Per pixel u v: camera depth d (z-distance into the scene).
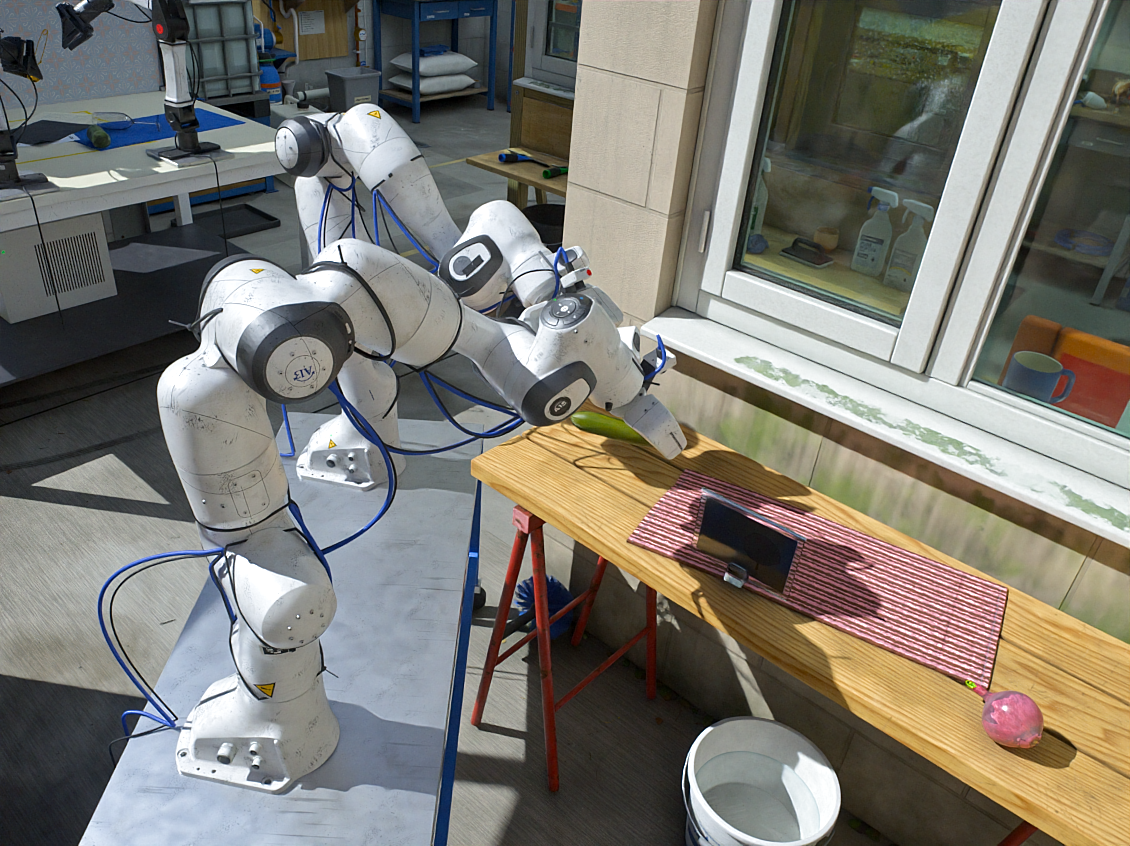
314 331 0.855
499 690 2.089
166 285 3.301
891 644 1.271
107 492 2.612
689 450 1.675
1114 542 1.304
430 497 1.774
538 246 1.412
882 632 1.290
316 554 1.085
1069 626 1.334
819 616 1.310
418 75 6.336
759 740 1.810
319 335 0.858
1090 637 1.317
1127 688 1.234
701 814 1.650
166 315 3.093
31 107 3.236
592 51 1.614
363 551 1.623
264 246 4.304
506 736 1.980
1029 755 1.124
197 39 4.319
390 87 6.791
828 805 1.676
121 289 3.246
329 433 1.779
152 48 3.489
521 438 1.670
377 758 1.252
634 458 1.639
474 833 1.775
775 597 1.339
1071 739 1.151
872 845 1.812
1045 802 1.066
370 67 6.581
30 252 2.916
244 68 4.581
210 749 1.200
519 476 1.565
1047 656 1.277
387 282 0.935
